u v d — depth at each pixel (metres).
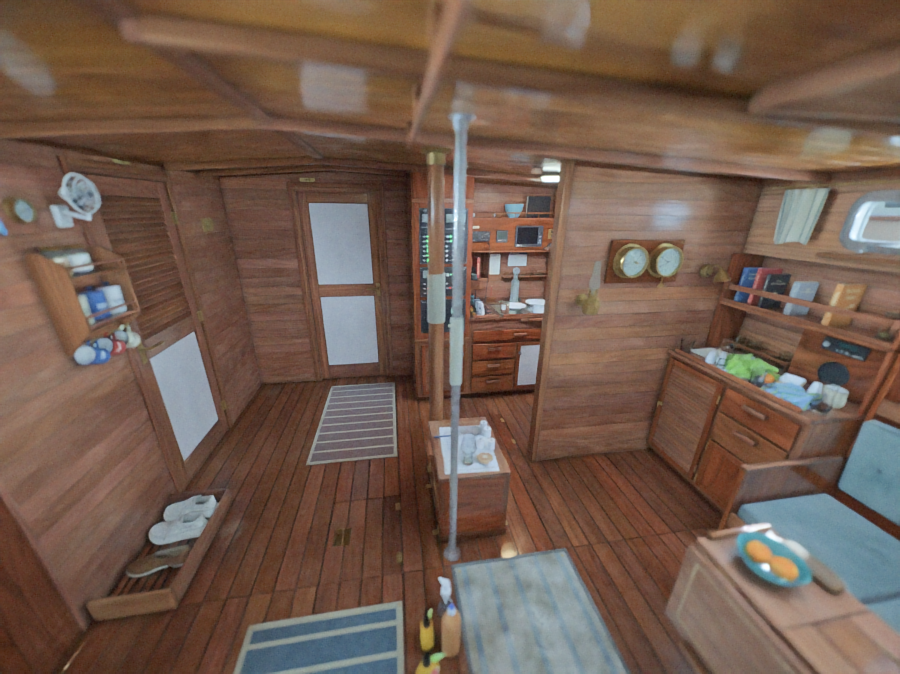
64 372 1.520
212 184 2.882
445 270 2.973
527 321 3.277
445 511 1.901
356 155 2.213
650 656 1.486
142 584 1.712
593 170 1.929
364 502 2.249
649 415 2.655
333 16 0.595
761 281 2.170
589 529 2.075
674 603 1.279
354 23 0.614
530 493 2.333
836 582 1.020
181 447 2.325
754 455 1.894
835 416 1.661
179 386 2.336
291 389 3.631
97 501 1.653
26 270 1.383
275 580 1.773
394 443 2.808
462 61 0.716
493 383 3.441
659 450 2.588
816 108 0.814
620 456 2.698
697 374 2.229
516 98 0.952
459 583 1.764
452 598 1.700
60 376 1.501
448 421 2.293
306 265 3.370
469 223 2.867
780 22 0.535
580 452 2.679
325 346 3.715
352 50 0.680
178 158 2.110
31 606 1.343
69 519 1.510
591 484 2.415
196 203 2.628
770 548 1.127
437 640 1.534
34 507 1.370
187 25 0.630
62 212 1.520
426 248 2.881
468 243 2.925
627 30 0.580
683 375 2.345
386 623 1.591
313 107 1.168
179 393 2.332
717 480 2.129
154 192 2.166
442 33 0.455
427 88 0.654
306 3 0.561
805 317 2.001
